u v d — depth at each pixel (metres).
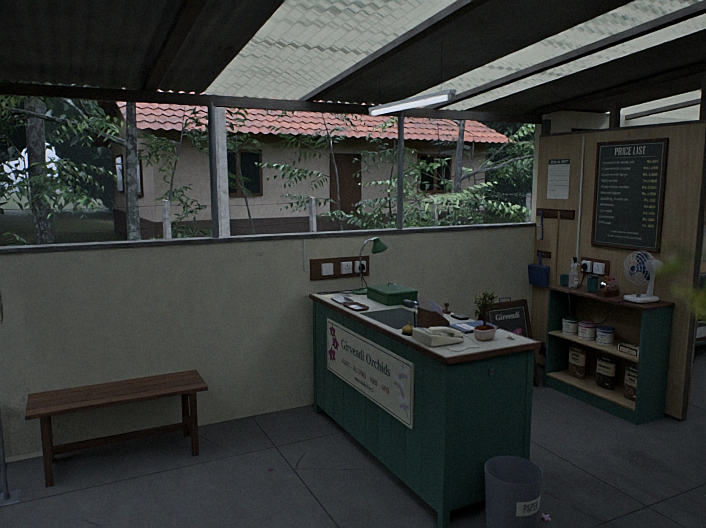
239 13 2.657
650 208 4.174
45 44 2.938
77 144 27.491
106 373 3.728
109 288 3.669
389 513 2.991
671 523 2.901
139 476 3.365
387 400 3.247
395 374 3.145
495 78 4.041
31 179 8.422
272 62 3.439
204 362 4.011
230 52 3.187
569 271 4.910
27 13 2.510
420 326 3.168
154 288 3.795
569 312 4.825
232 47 3.115
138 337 3.789
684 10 2.741
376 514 2.982
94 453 3.647
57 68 3.356
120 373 3.767
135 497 3.143
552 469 3.440
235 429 3.993
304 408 4.356
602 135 4.519
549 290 4.701
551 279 5.100
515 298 5.239
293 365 4.322
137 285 3.744
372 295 3.955
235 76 3.680
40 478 3.343
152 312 3.809
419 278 4.735
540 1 2.643
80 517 2.958
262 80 3.843
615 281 4.500
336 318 3.836
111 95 3.565
